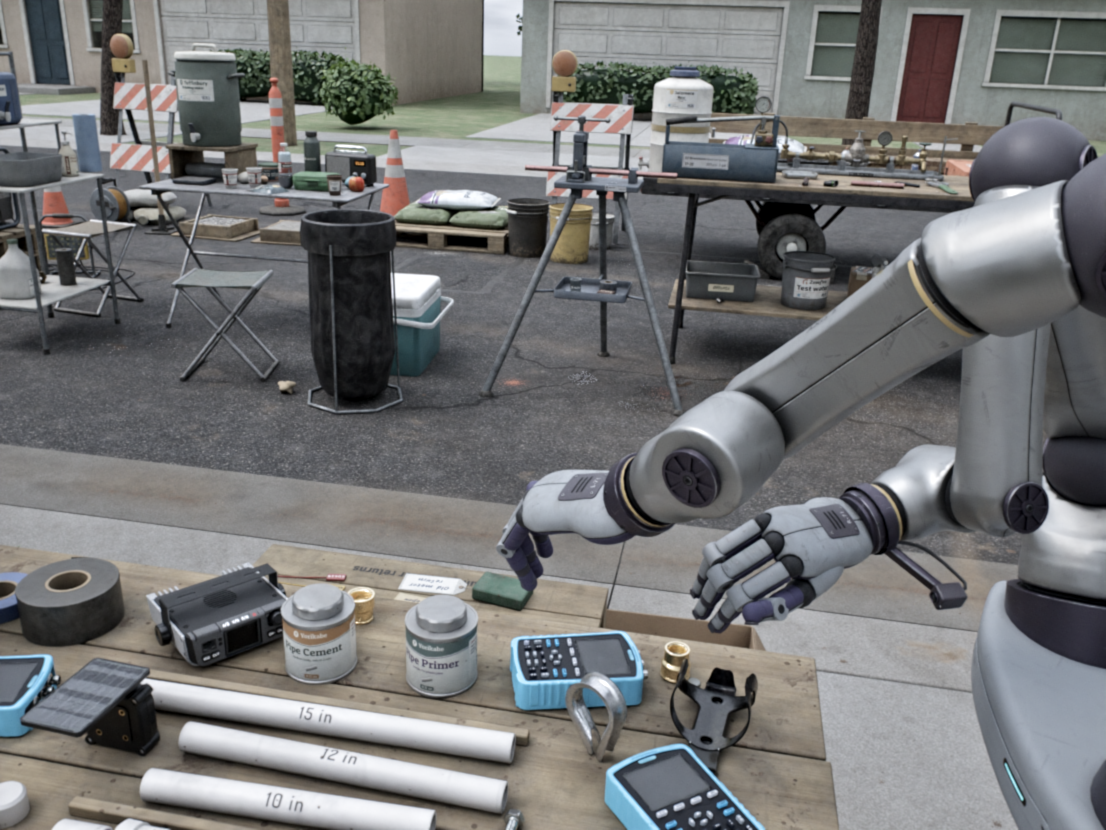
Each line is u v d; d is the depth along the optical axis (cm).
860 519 85.6
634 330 508.0
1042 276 52.3
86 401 385.6
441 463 340.4
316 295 373.8
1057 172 78.8
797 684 101.5
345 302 368.8
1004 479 80.3
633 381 430.6
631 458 74.5
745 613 77.3
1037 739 86.1
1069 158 78.7
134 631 106.5
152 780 82.1
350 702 94.5
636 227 797.6
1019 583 108.1
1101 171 50.4
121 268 601.6
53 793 83.6
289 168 472.1
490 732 88.9
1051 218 51.9
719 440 64.5
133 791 84.2
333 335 370.1
